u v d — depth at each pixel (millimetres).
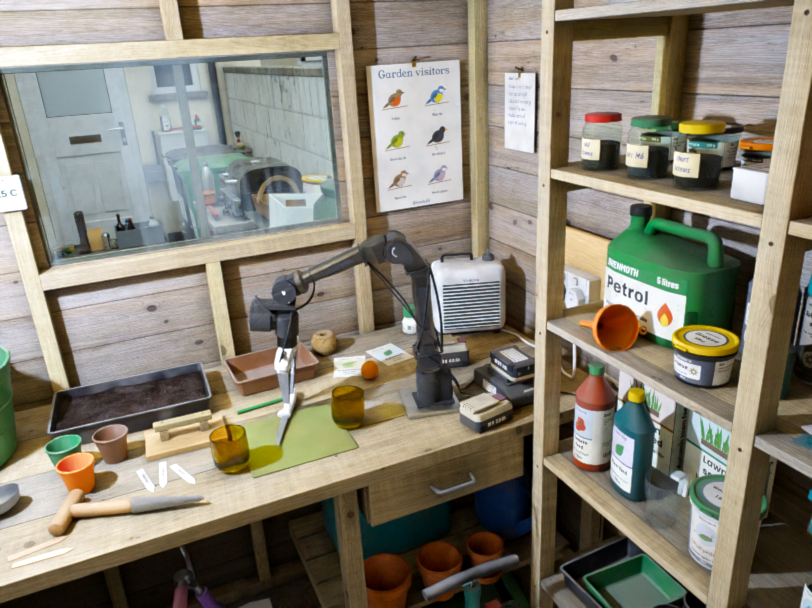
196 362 1839
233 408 1699
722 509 1056
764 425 974
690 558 1214
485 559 1842
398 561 1812
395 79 1924
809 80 794
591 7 1103
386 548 1996
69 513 1297
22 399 1784
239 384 1729
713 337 1118
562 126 1271
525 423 1561
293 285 1504
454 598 2146
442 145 2051
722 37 1258
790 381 1053
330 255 2025
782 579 1157
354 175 1930
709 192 1028
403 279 2157
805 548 1223
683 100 1369
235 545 2207
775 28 1160
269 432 1576
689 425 1367
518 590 2163
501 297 2000
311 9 1781
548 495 1579
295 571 2287
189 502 1323
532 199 1930
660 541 1258
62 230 6088
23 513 1343
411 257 1489
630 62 1481
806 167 837
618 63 1515
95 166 6041
